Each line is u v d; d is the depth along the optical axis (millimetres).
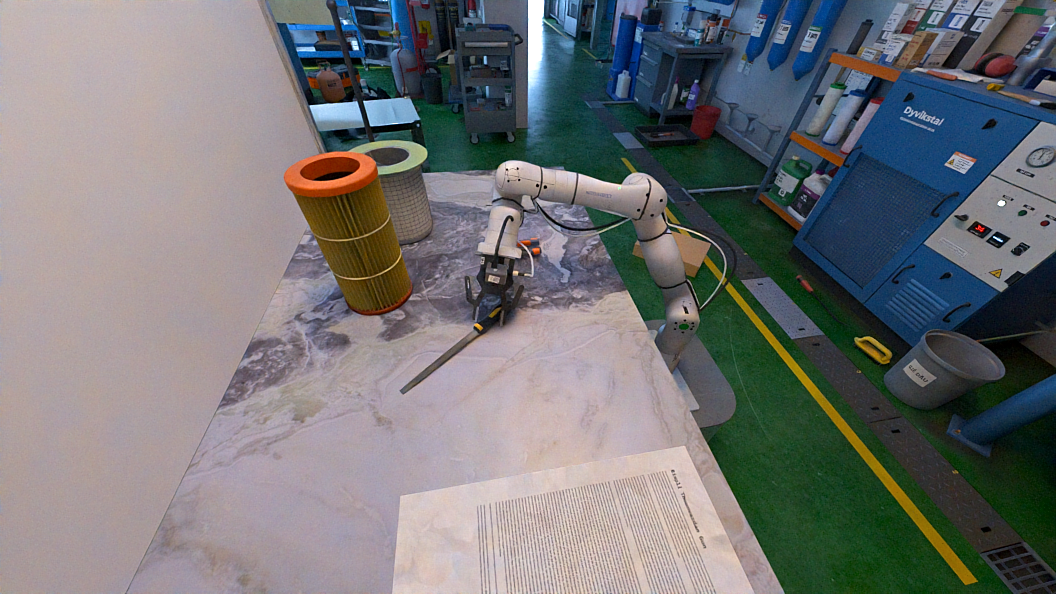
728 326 1856
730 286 2079
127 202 537
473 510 559
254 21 927
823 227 2107
